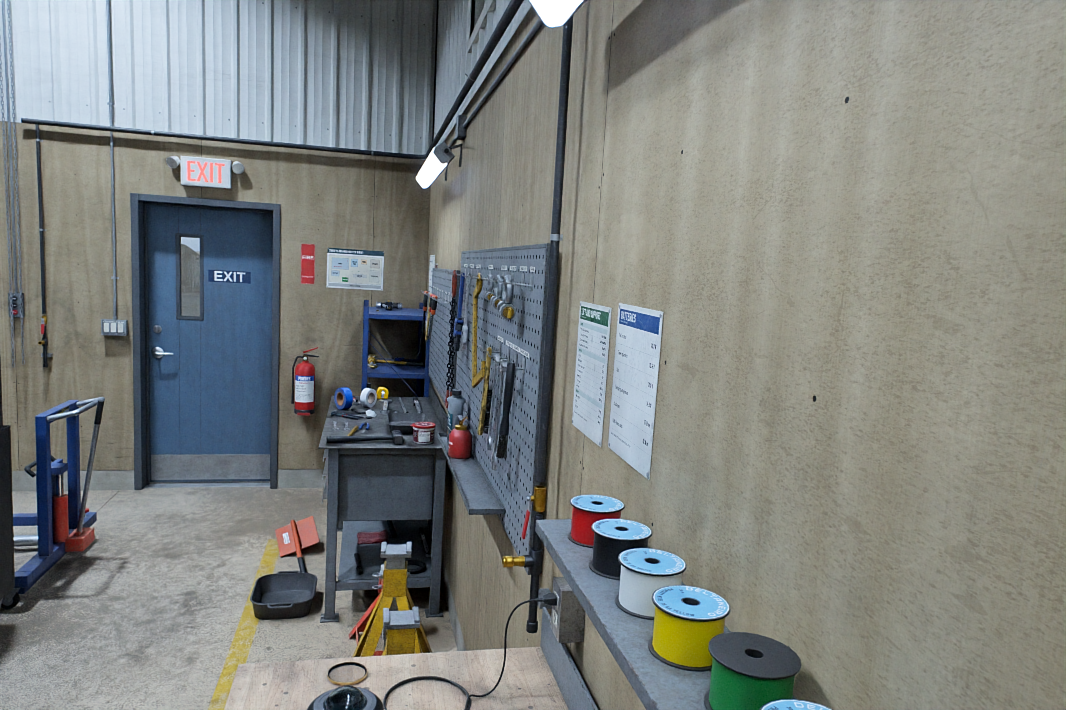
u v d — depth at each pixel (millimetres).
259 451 5938
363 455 3741
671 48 1201
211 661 3341
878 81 711
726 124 1008
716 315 1020
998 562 565
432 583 3853
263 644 3506
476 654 1762
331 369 5808
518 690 1622
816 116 807
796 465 825
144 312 5575
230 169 5421
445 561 4114
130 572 4208
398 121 5657
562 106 1676
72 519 4329
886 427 686
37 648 3384
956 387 608
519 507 2054
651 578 975
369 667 1681
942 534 618
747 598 921
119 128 5225
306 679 1621
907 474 659
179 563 4359
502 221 2659
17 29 5080
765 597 881
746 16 964
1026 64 554
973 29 603
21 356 5352
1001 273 569
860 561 717
